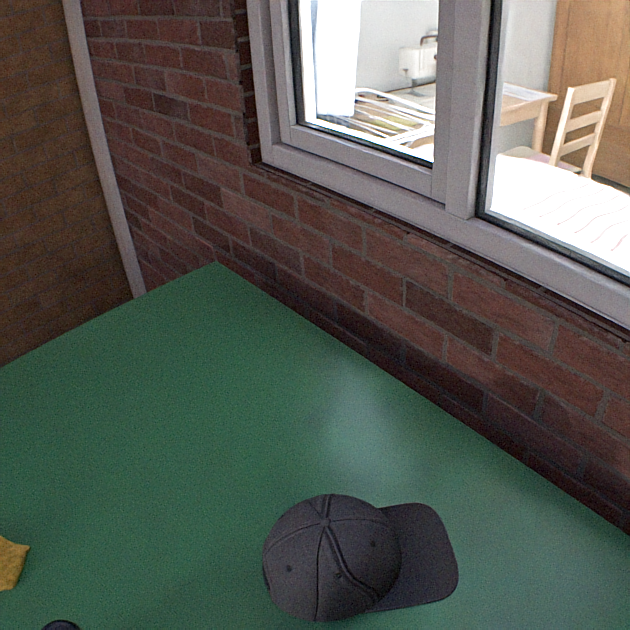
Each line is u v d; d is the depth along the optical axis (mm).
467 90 842
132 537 872
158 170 1704
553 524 896
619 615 783
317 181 1237
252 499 929
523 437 1124
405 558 845
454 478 961
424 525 889
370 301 1260
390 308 1222
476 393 1161
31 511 900
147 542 867
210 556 853
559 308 905
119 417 1058
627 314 856
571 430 1018
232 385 1119
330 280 1328
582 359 917
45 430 1033
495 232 968
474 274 997
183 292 1352
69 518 893
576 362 930
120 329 1253
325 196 1194
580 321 883
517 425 1119
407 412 1068
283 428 1039
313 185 1234
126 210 2094
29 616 765
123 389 1112
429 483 954
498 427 1168
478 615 789
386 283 1185
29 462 976
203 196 1574
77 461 980
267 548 788
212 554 855
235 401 1088
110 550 854
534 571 837
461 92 852
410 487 948
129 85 1569
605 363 887
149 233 2028
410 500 930
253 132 1285
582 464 1044
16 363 1176
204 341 1217
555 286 931
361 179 1132
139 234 2112
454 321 1098
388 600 800
